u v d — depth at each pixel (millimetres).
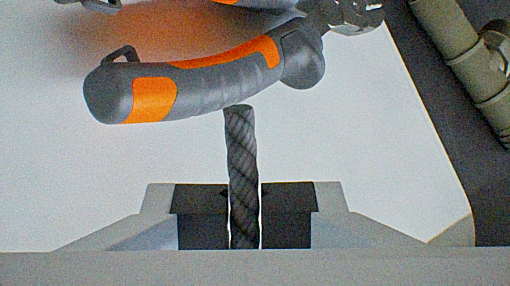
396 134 419
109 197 302
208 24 362
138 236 139
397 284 105
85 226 292
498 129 472
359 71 417
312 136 380
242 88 329
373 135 407
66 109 303
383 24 443
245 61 332
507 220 463
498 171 473
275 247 151
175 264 110
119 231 140
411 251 114
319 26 387
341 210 149
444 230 418
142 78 290
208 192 158
